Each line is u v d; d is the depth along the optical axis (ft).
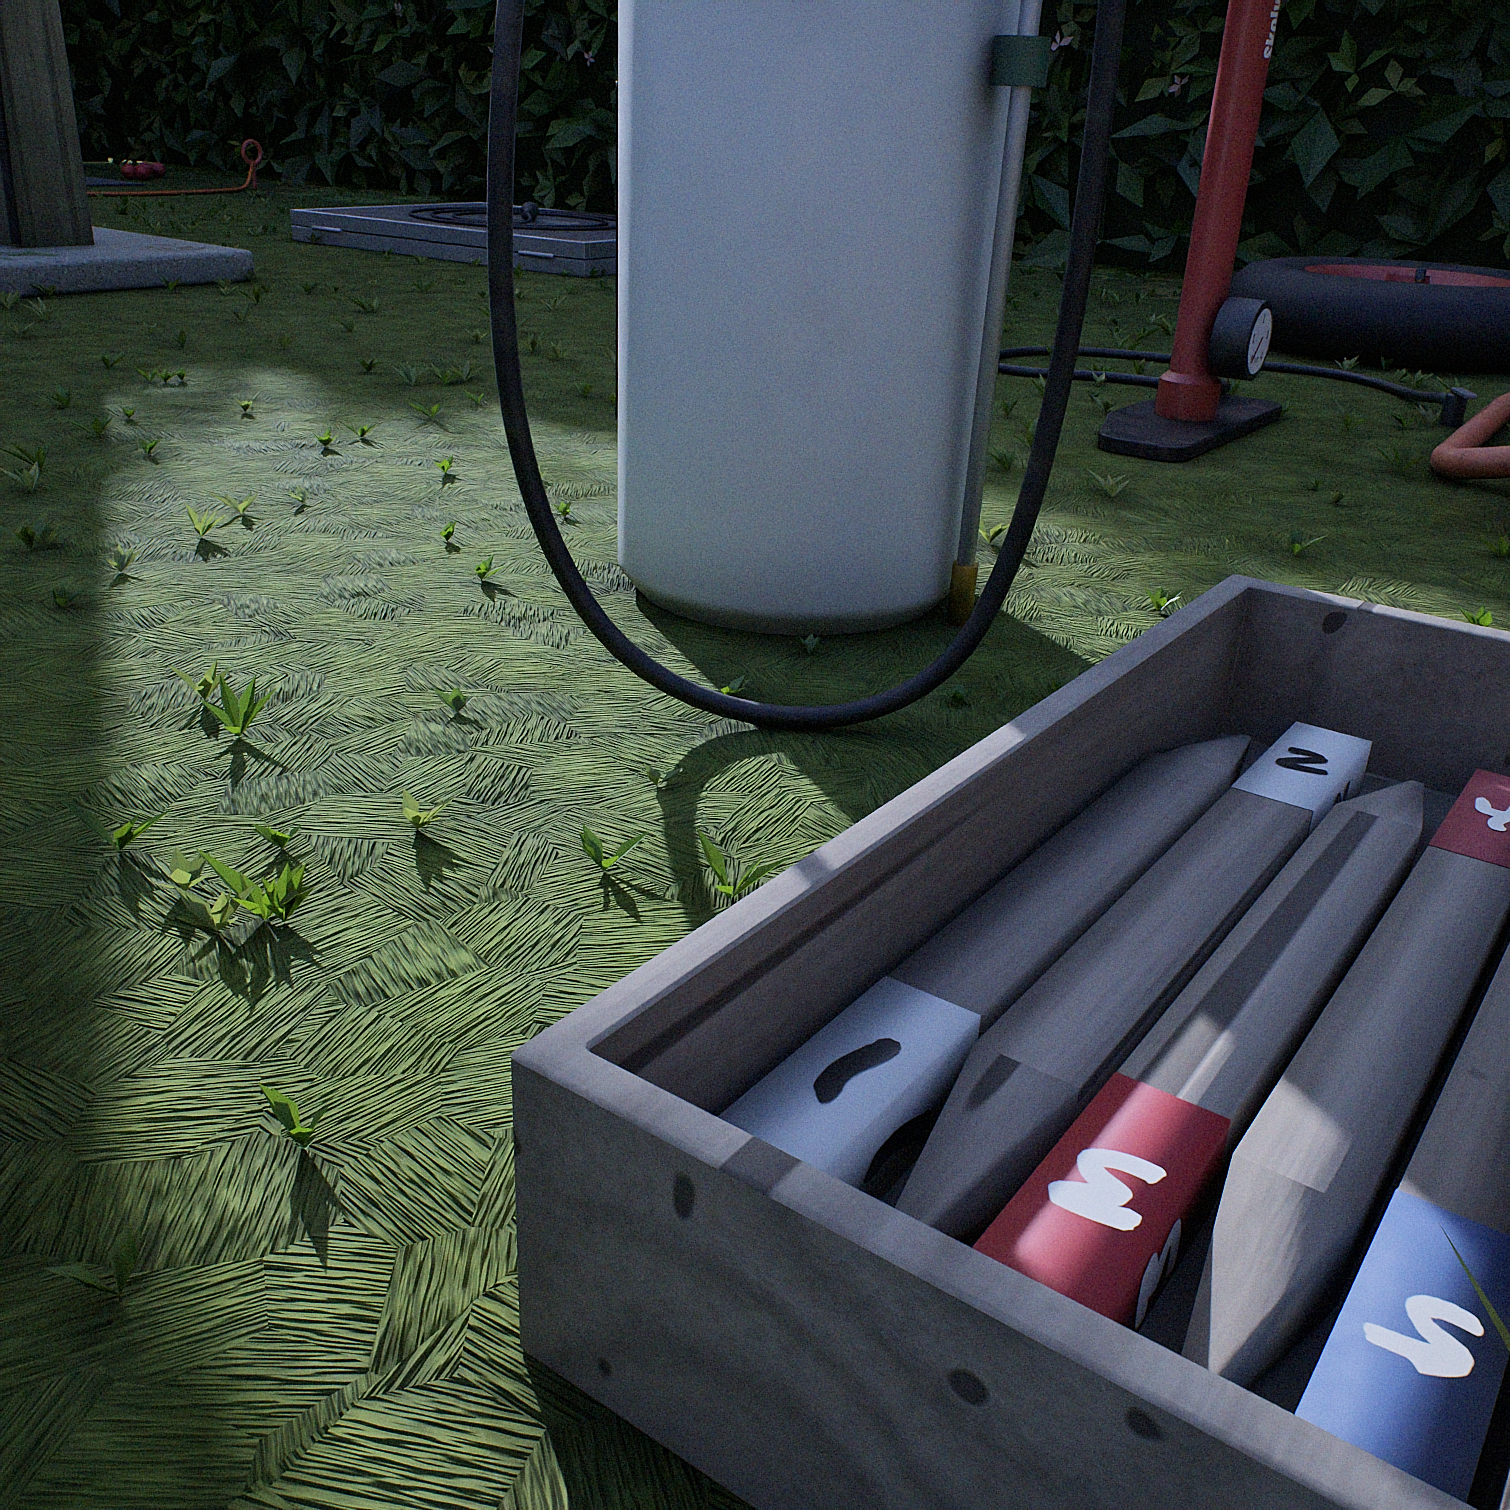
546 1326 0.880
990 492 3.046
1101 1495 0.651
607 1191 0.800
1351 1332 0.803
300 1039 1.202
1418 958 1.170
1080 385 4.313
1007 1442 0.675
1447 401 3.940
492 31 9.398
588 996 1.277
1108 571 2.552
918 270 1.964
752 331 1.966
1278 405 3.924
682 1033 0.907
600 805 1.621
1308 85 6.821
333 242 6.983
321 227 6.968
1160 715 1.562
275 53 11.073
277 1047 1.190
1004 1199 0.965
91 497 2.691
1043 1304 0.660
